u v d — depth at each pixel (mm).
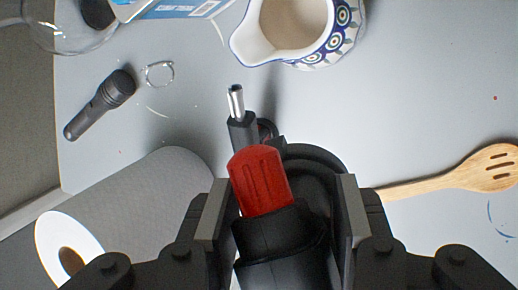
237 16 486
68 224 361
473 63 407
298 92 488
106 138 610
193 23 508
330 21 332
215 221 111
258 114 513
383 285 81
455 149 441
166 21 520
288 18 457
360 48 448
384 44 438
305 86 483
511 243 441
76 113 620
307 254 110
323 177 150
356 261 90
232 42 353
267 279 112
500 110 409
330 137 490
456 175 435
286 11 455
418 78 435
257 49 365
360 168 487
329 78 470
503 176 418
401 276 83
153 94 558
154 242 421
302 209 118
